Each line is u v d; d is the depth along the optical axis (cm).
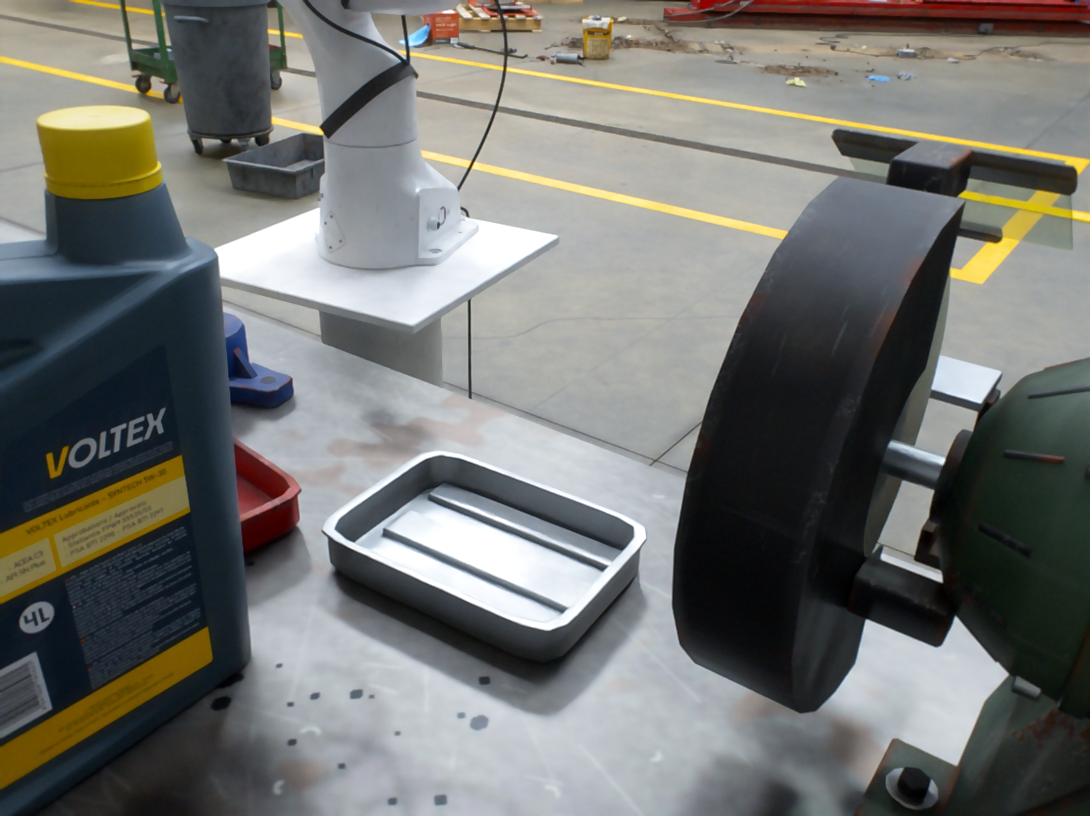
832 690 45.0
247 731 49.6
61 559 42.3
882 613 40.3
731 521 34.9
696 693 52.8
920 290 35.2
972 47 877.8
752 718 51.4
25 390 38.4
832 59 797.1
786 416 33.6
